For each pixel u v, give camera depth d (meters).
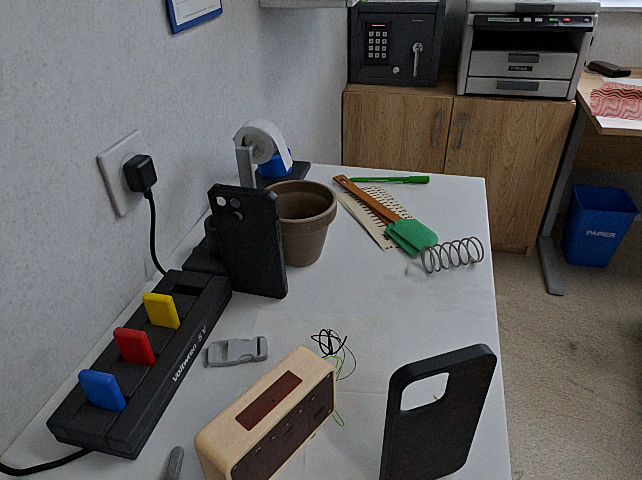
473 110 1.738
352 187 0.833
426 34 1.728
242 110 0.913
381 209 0.767
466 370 0.326
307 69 1.325
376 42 1.775
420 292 0.619
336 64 1.683
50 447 0.452
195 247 0.708
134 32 0.568
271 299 0.616
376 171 0.910
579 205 1.867
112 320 0.592
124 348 0.485
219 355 0.536
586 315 1.776
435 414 0.348
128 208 0.583
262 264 0.581
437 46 1.741
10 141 0.419
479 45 1.678
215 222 0.559
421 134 1.840
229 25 0.816
